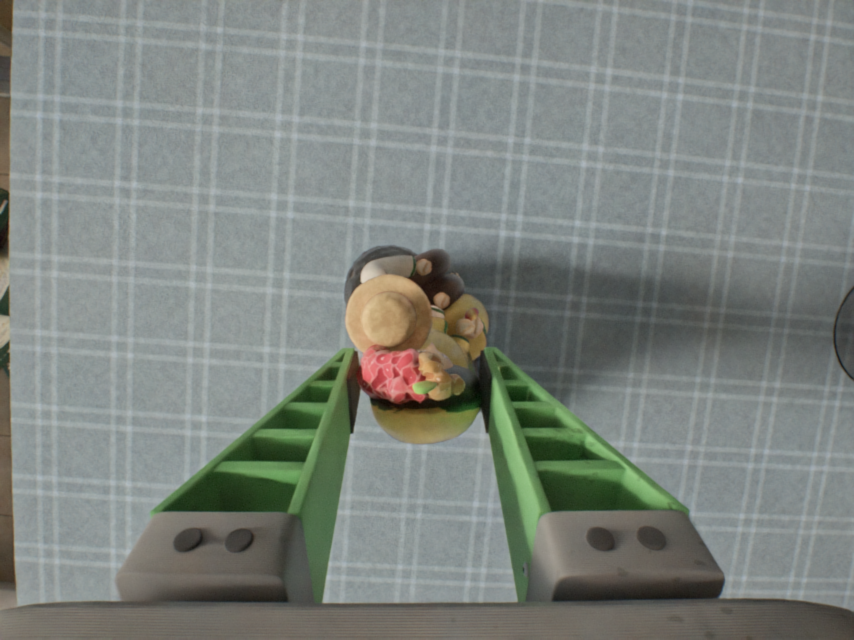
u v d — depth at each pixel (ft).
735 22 0.831
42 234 0.811
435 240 0.846
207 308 0.839
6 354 3.304
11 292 0.819
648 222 0.861
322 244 0.837
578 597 0.240
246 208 0.824
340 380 0.426
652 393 0.896
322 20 0.798
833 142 0.863
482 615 0.199
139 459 0.861
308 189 0.826
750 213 0.869
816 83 0.850
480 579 0.919
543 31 0.817
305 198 0.827
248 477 0.309
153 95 0.797
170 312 0.836
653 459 0.910
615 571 0.233
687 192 0.859
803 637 0.189
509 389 0.421
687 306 0.882
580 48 0.823
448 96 0.821
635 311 0.878
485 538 0.910
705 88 0.841
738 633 0.191
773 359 0.901
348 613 0.200
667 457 0.911
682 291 0.878
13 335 0.827
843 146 0.864
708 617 0.197
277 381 0.858
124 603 0.207
